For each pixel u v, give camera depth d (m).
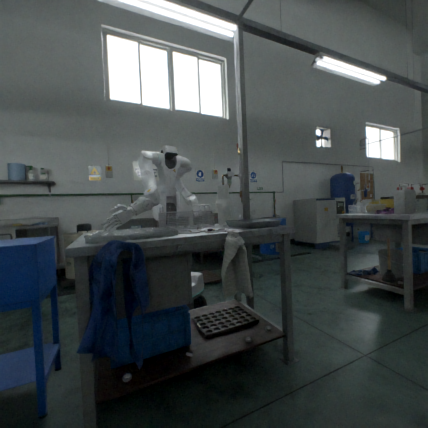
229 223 1.638
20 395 1.301
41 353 1.147
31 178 3.517
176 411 1.154
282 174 5.746
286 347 1.479
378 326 1.856
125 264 1.056
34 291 1.135
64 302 2.651
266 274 3.395
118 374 1.173
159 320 1.310
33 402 1.248
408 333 1.741
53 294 1.487
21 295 1.113
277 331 1.509
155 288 1.150
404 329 1.797
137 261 1.004
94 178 3.991
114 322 0.933
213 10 1.987
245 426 1.060
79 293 0.974
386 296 2.431
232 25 2.054
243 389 1.275
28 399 1.270
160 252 1.092
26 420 1.140
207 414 1.130
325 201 5.233
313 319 2.014
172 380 1.365
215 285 3.009
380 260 2.568
